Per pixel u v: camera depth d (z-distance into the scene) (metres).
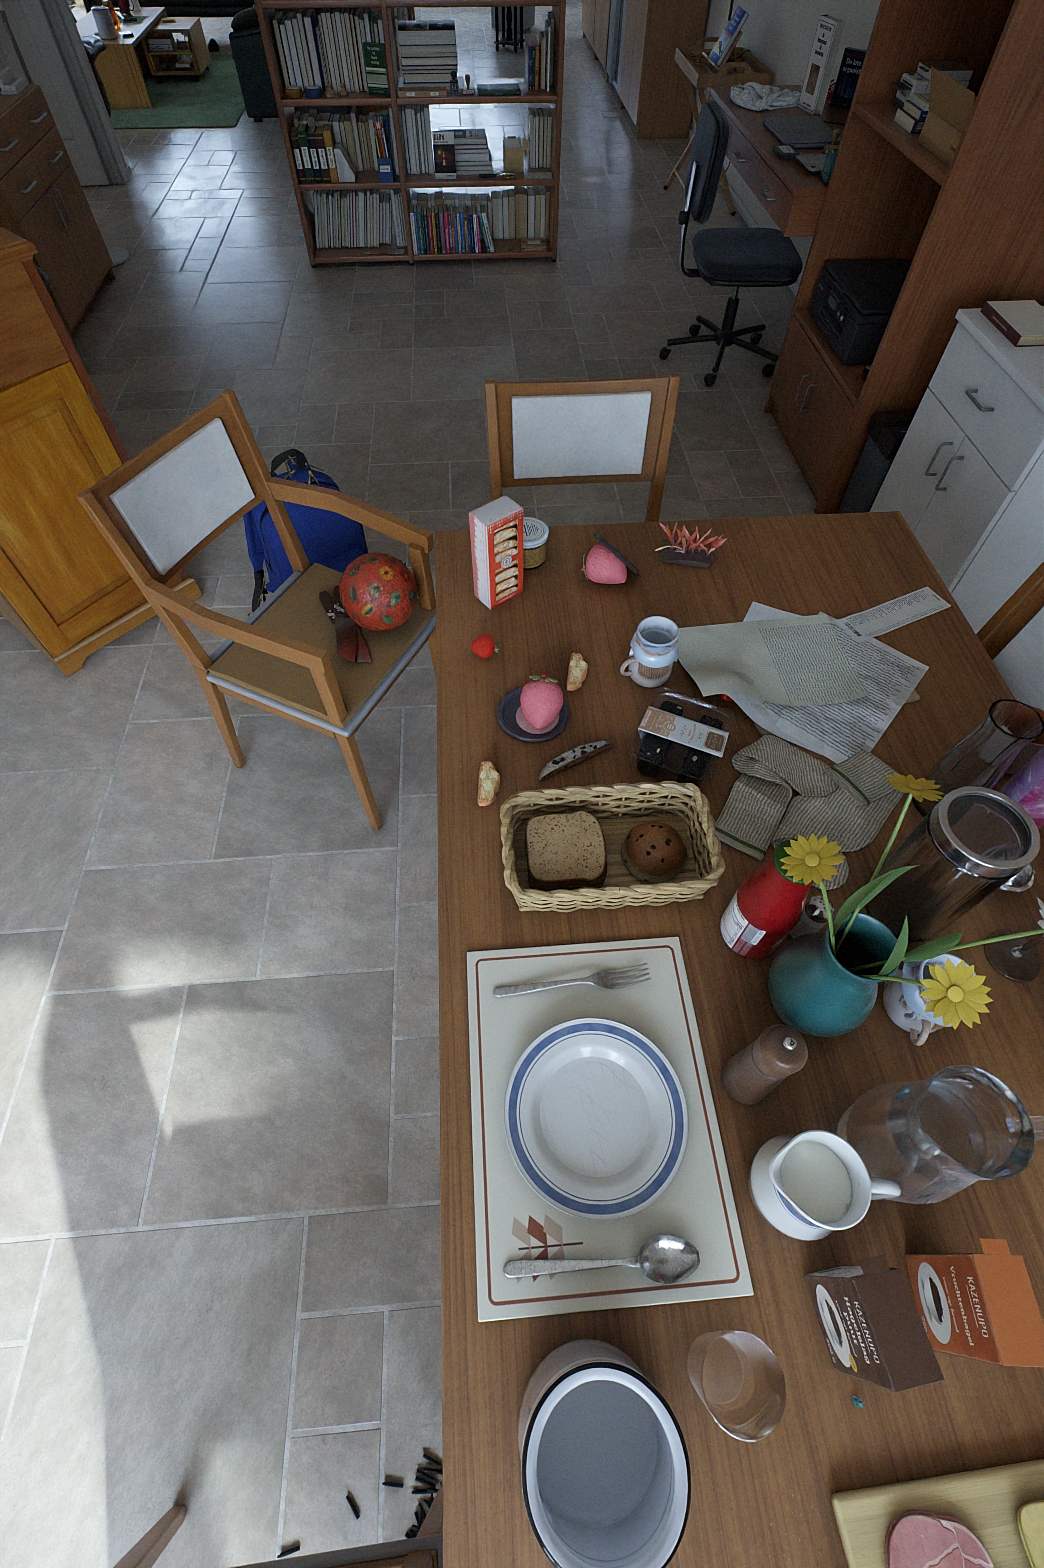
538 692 1.100
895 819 1.050
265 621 1.707
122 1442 1.218
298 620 1.709
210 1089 1.540
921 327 2.176
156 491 1.448
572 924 0.954
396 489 2.794
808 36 3.519
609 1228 0.753
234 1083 1.547
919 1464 0.654
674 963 0.918
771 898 0.810
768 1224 0.760
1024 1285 0.619
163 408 3.129
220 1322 1.312
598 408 1.615
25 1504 1.175
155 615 2.339
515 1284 0.725
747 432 3.041
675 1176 0.781
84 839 1.891
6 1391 1.256
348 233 3.948
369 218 3.895
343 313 3.665
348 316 3.646
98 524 1.339
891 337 2.193
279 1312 1.321
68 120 4.430
